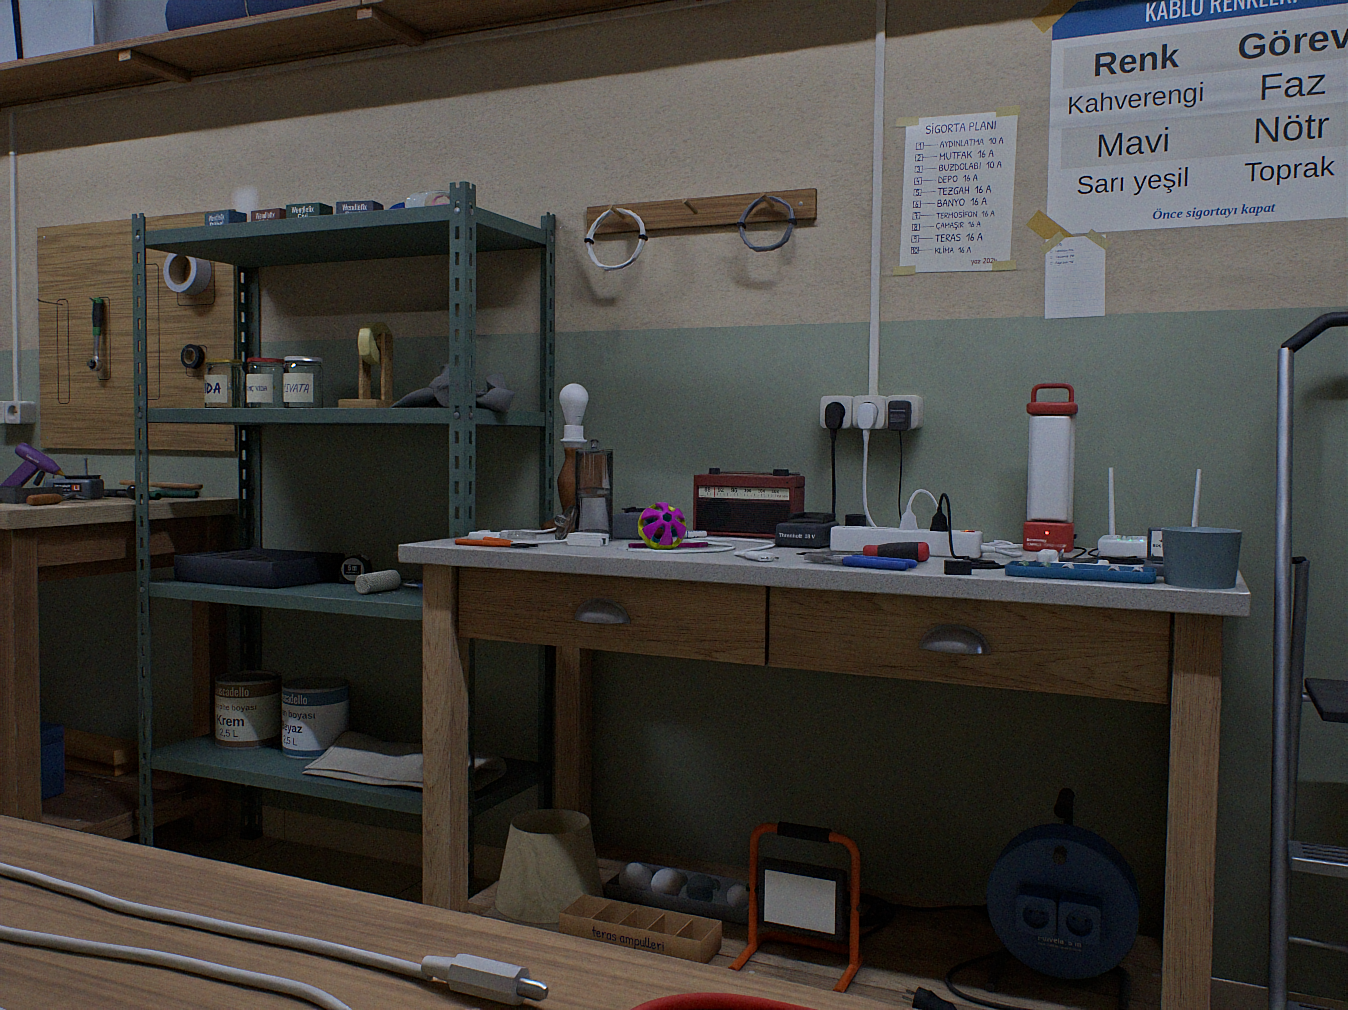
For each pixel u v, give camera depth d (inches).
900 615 67.25
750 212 91.54
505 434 103.43
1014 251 84.80
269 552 111.86
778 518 87.33
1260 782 79.58
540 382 101.45
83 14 115.25
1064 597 61.66
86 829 101.90
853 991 72.85
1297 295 77.44
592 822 101.42
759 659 70.97
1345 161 75.96
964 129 85.85
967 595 63.76
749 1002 13.82
